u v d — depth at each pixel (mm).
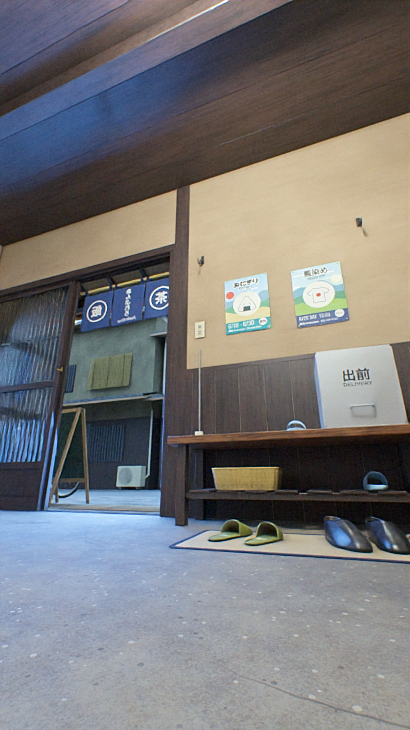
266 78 2019
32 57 1919
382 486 1303
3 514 2077
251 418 1912
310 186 2301
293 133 2338
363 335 1841
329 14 1743
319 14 1743
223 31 1710
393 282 1877
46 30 1803
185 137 2365
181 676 343
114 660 374
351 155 2263
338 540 989
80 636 432
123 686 326
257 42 1853
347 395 1448
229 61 1937
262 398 1927
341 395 1456
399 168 2099
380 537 970
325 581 669
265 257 2243
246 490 1468
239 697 309
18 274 3199
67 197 2862
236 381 2020
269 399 1910
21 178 2680
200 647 403
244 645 408
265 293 2145
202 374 2119
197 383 2111
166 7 1717
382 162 2158
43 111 2077
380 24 1781
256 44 1862
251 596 582
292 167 2414
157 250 2624
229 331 2149
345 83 2046
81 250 2974
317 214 2206
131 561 840
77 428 3233
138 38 1787
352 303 1923
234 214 2466
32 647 404
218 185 2624
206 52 1896
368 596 581
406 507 1517
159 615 500
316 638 426
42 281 3022
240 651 393
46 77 2014
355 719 280
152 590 615
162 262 2694
